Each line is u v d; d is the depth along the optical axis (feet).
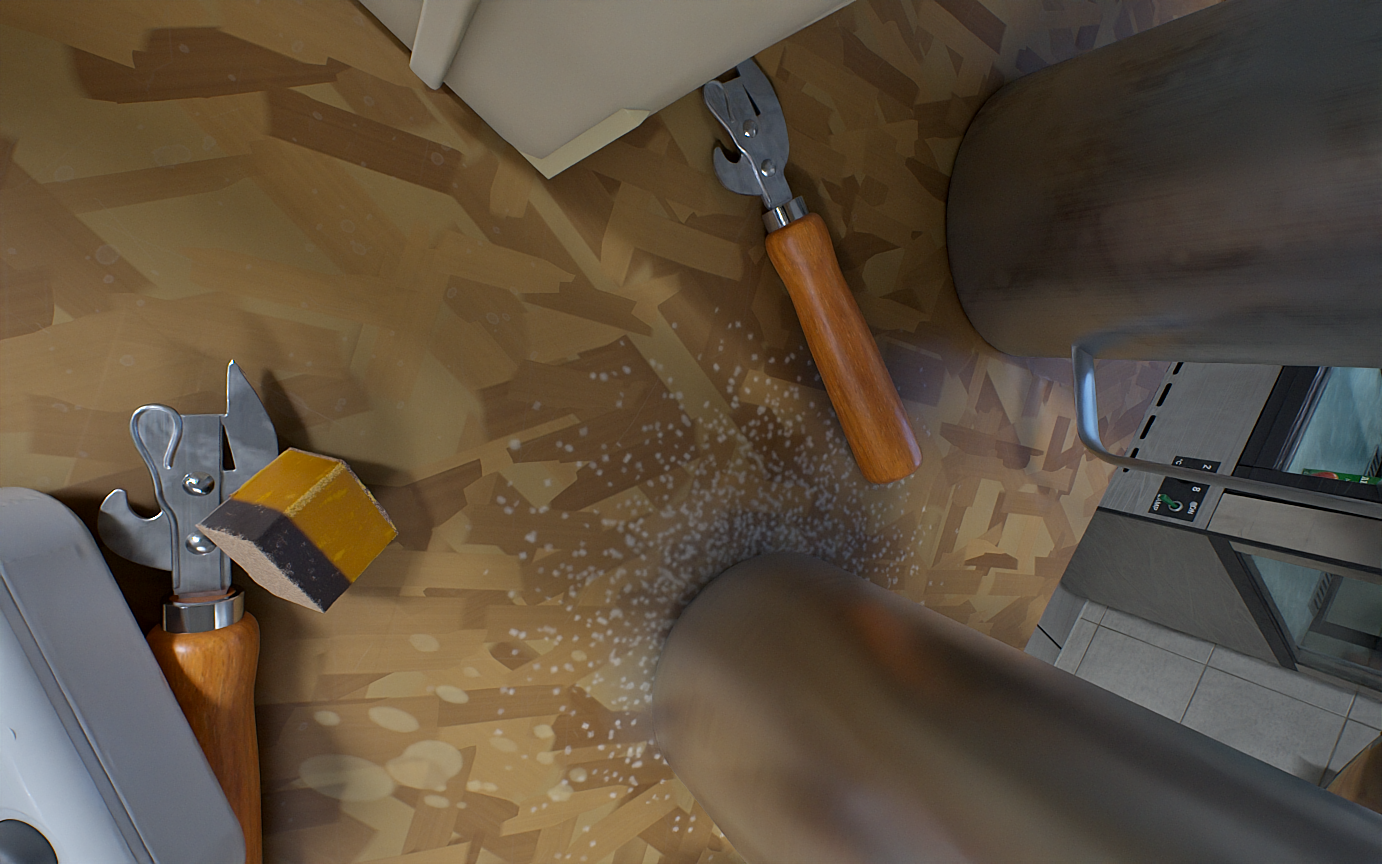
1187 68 0.650
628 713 0.751
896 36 0.800
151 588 0.503
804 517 0.845
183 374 0.492
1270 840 0.342
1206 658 5.153
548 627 0.682
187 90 0.468
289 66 0.496
